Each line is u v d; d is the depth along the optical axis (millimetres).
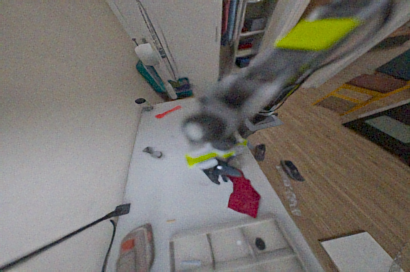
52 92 264
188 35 956
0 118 183
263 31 1239
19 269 158
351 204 751
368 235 639
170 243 243
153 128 525
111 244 264
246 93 106
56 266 190
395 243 622
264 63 122
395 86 913
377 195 769
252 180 330
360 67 1967
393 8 108
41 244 182
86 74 373
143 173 380
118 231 282
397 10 850
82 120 311
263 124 520
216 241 251
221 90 124
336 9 124
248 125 525
